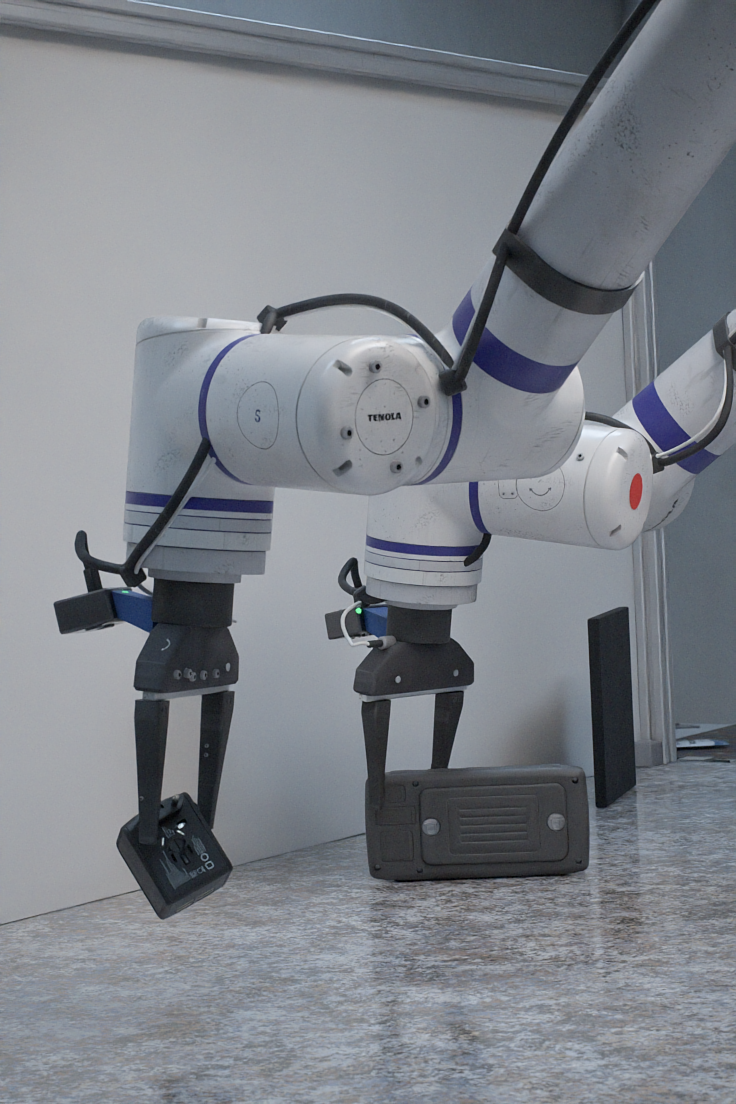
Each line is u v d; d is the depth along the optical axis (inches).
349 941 85.16
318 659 106.11
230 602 75.89
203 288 100.60
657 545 125.99
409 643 94.85
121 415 96.64
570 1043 69.52
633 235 69.95
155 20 97.07
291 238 105.13
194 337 74.03
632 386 126.02
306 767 105.34
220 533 74.32
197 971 81.41
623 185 69.04
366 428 70.20
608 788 113.02
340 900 92.87
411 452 71.20
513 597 117.93
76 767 94.35
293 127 105.35
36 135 93.20
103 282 95.96
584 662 122.78
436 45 175.62
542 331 71.90
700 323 193.80
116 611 76.40
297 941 85.57
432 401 71.56
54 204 93.90
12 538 91.87
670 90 67.42
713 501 194.04
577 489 90.74
